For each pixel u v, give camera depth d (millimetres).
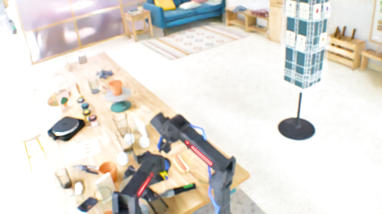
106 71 2635
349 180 2208
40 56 5774
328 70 3984
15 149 2975
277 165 2481
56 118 2036
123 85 2402
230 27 6079
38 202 2282
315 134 2787
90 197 1342
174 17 5707
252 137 2857
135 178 958
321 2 2137
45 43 5558
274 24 4921
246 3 5799
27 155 2546
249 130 2960
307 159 2497
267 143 2754
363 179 2190
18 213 2168
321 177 2287
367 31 3773
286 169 2425
